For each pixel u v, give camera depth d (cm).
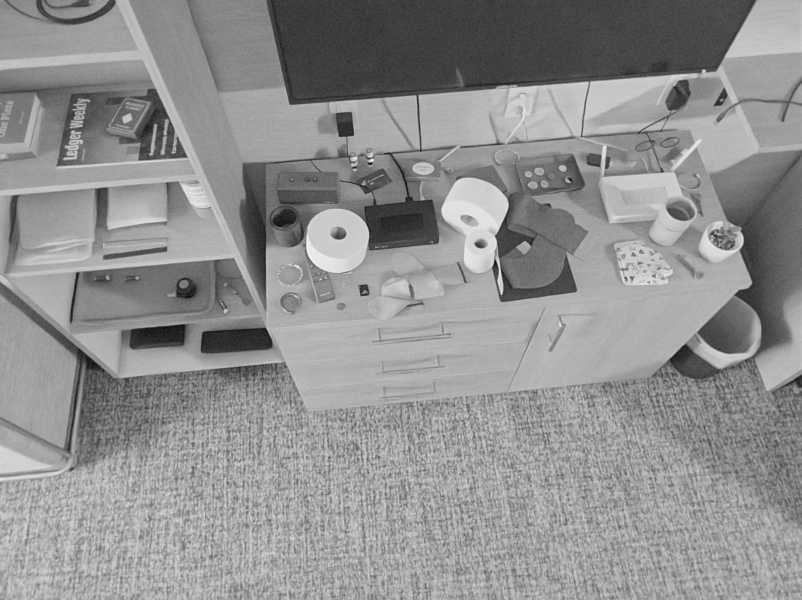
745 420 221.1
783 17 150.6
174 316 187.8
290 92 136.2
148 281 195.4
